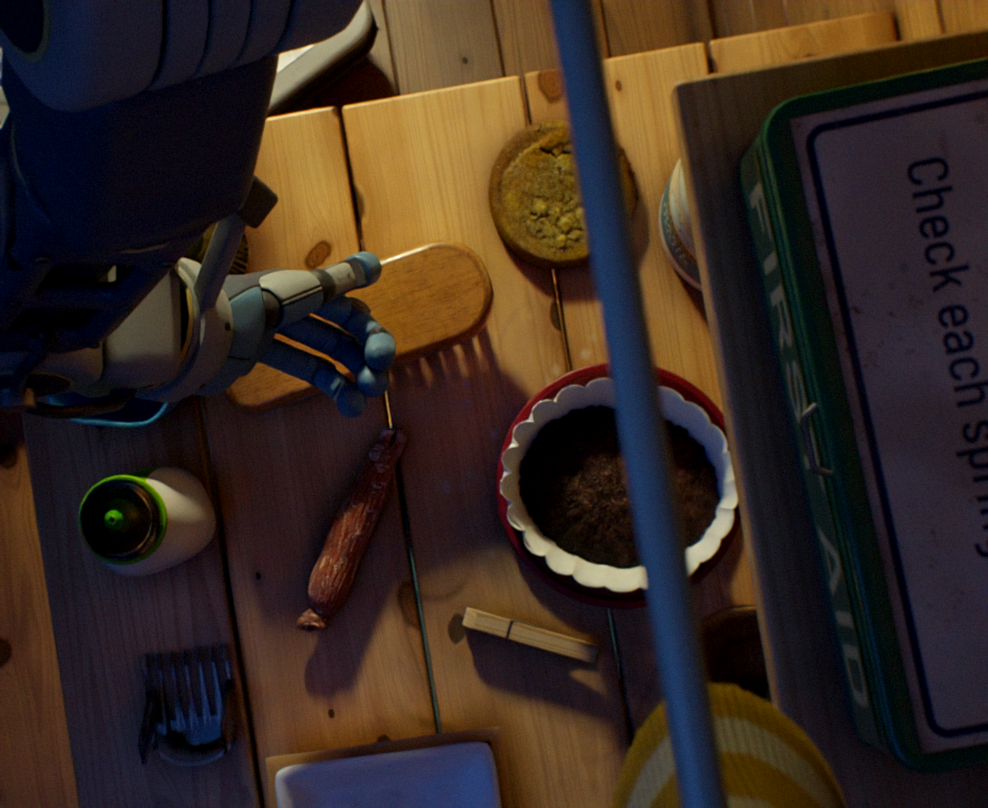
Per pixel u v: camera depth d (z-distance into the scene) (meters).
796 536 0.722
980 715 0.641
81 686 1.155
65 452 1.162
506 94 1.149
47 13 0.567
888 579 0.645
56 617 1.158
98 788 1.152
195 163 0.659
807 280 0.651
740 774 0.307
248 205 0.889
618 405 0.202
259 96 0.644
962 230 0.648
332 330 1.053
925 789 0.714
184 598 1.152
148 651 1.153
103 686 1.154
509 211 1.135
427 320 1.099
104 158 0.635
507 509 1.053
